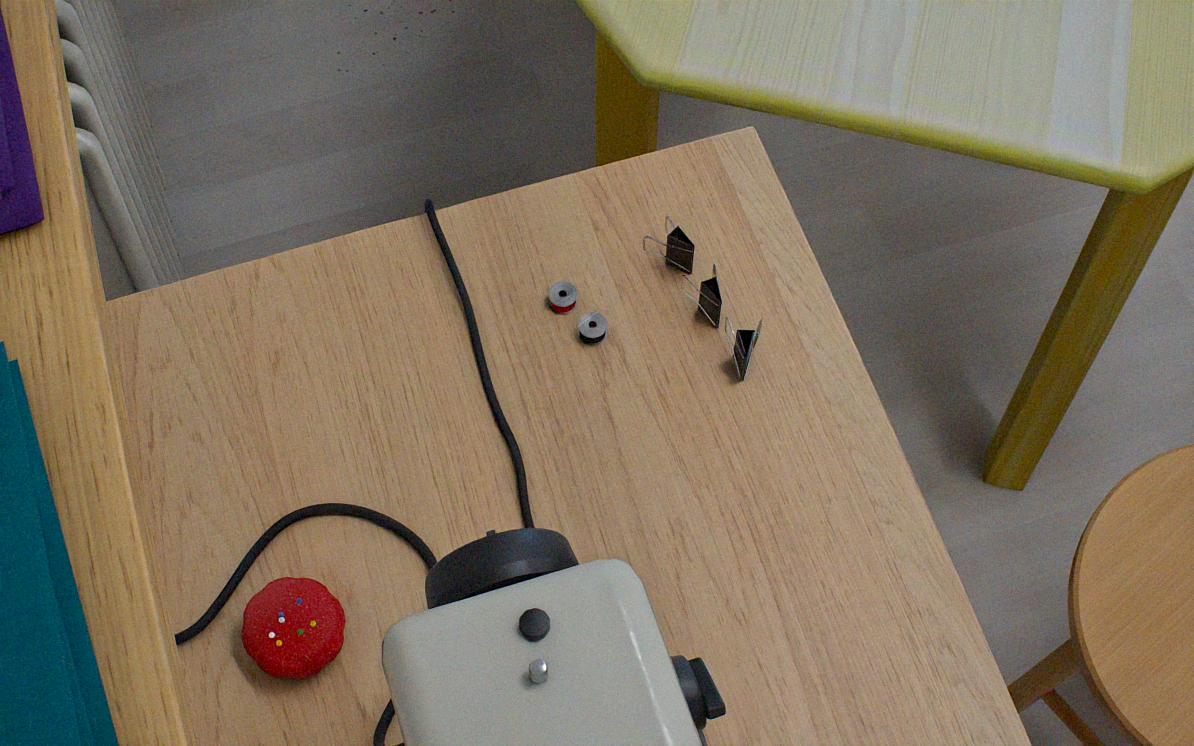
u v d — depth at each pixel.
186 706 0.450
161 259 1.615
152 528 1.057
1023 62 1.244
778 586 1.037
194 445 1.087
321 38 2.221
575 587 0.720
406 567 1.044
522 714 0.691
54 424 0.479
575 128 2.143
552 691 0.696
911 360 1.973
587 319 1.120
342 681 1.007
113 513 0.465
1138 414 1.935
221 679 1.007
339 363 1.117
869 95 1.227
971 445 1.917
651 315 1.134
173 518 1.061
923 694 1.001
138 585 0.454
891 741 0.987
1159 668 1.315
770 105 1.235
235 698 1.001
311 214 2.079
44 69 0.545
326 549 1.050
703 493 1.069
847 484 1.071
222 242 2.060
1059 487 1.889
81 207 0.523
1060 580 1.832
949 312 2.005
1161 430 1.924
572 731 0.687
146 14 2.248
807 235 2.060
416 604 1.032
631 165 1.196
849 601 1.032
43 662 0.412
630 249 1.161
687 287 1.145
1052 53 1.249
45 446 0.475
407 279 1.149
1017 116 1.218
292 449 1.085
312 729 0.992
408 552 1.049
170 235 1.831
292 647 0.982
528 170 2.110
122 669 0.442
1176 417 1.933
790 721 0.994
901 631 1.022
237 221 2.075
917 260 2.042
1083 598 1.347
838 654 1.015
